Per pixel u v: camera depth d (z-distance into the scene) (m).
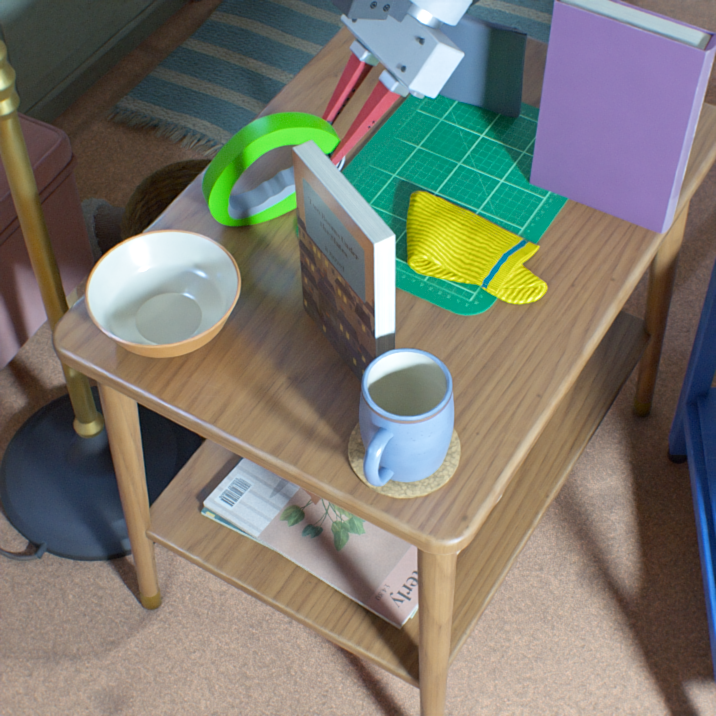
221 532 1.567
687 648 1.660
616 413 1.884
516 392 1.255
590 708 1.614
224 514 1.569
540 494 1.592
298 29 2.411
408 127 1.477
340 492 1.191
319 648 1.670
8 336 1.783
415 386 1.197
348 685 1.638
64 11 2.149
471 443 1.220
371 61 1.345
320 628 1.489
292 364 1.280
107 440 1.766
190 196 1.421
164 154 2.224
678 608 1.694
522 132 1.469
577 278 1.341
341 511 1.569
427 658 1.376
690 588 1.711
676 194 1.342
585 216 1.393
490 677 1.642
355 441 1.219
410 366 1.175
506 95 1.463
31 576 1.738
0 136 1.362
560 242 1.371
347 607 1.504
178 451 1.815
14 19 2.054
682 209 1.414
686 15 2.432
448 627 1.339
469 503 1.181
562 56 1.280
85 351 1.294
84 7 2.188
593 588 1.714
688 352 1.949
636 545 1.752
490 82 1.457
